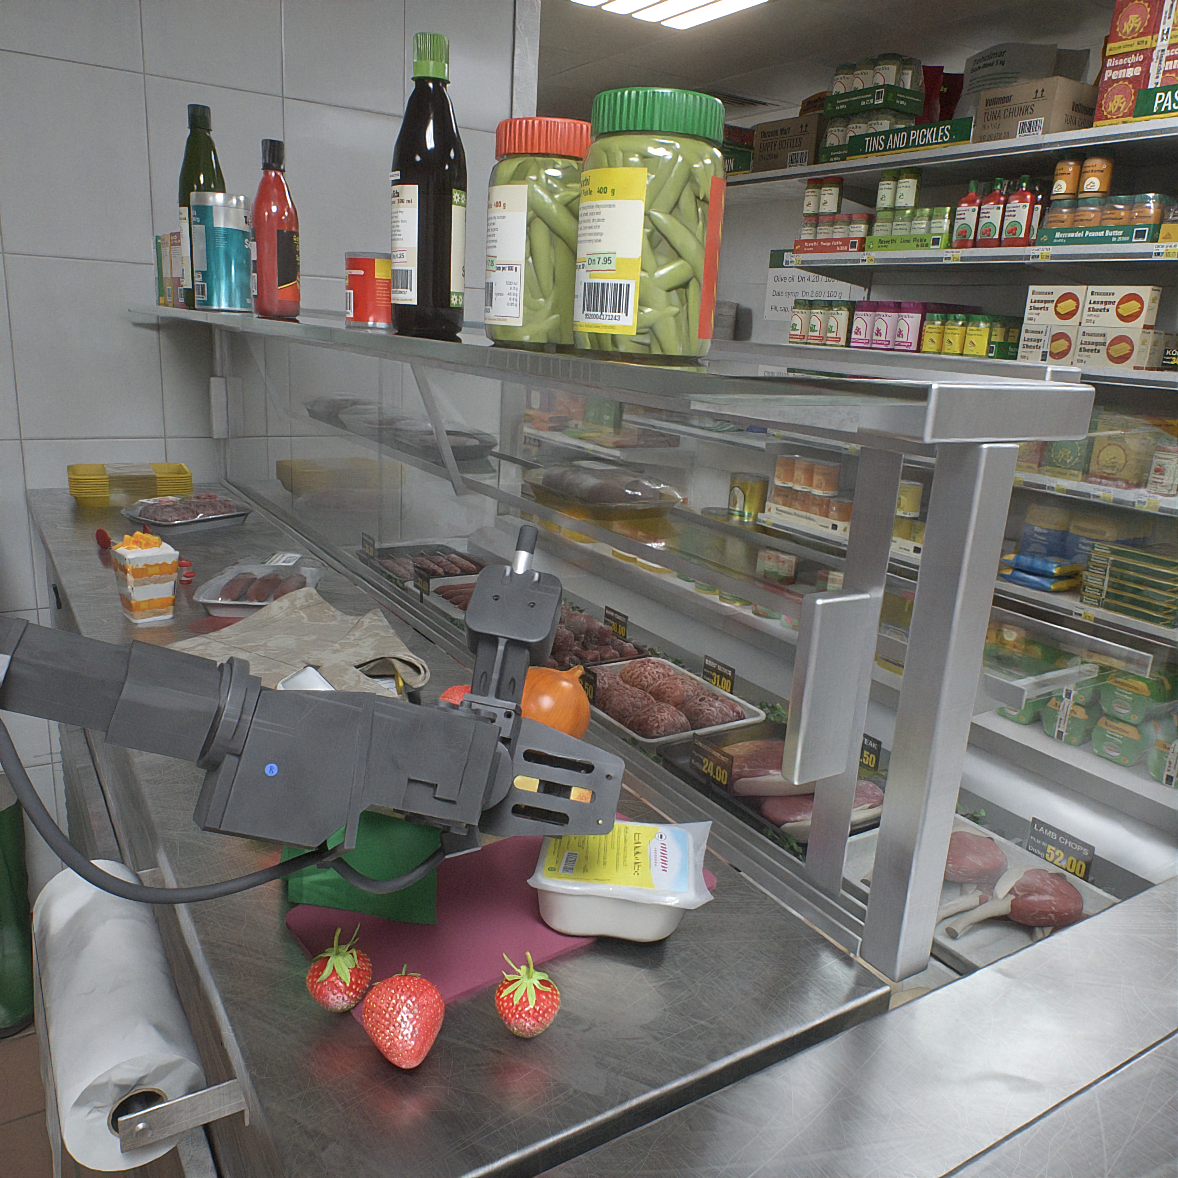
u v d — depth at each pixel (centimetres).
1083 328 272.9
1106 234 264.8
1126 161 289.5
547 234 58.1
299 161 195.3
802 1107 48.2
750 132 406.5
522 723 54.3
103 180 178.5
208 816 37.4
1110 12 328.0
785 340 431.9
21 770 34.1
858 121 337.5
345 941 58.1
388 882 44.6
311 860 41.7
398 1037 48.0
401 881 45.0
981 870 97.6
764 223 436.0
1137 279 301.8
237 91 186.3
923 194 364.3
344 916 60.5
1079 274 297.8
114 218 180.9
